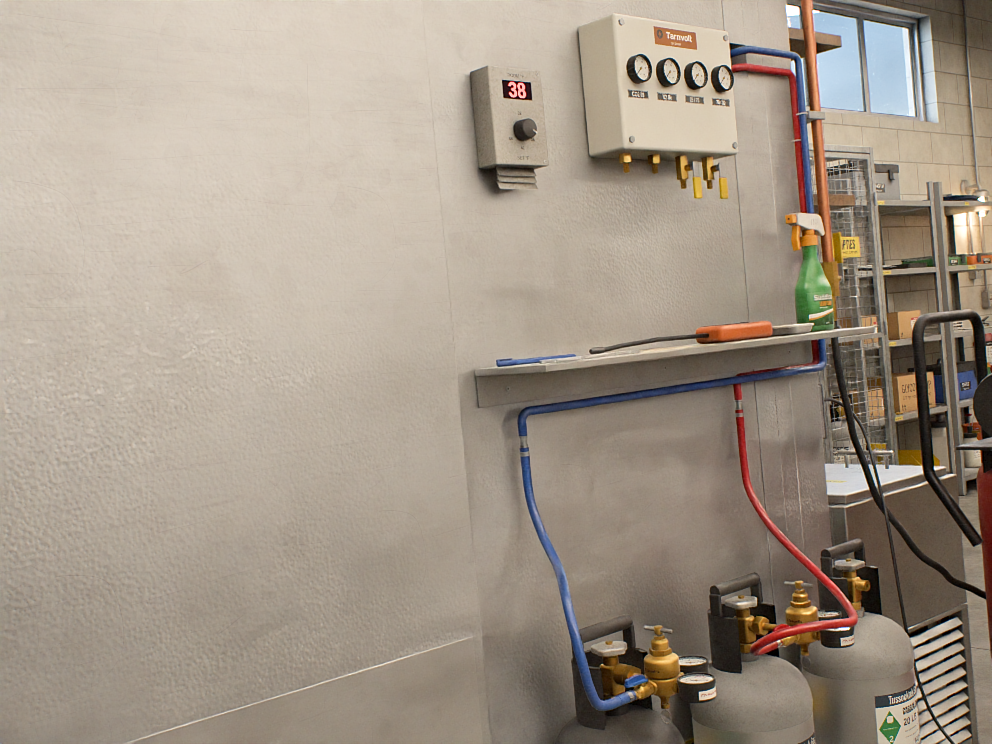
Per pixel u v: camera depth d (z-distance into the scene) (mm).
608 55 1910
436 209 1634
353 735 1512
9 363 1250
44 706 1261
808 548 2332
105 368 1318
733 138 2085
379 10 1583
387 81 1587
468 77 1801
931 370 6970
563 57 1936
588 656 1836
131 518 1331
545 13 1913
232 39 1437
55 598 1273
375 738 1534
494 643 1793
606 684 1787
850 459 5938
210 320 1404
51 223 1285
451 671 1619
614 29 1897
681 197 2117
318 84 1515
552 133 1913
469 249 1790
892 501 2610
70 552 1285
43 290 1276
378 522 1551
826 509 2377
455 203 1775
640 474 2020
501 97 1783
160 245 1366
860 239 7025
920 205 6644
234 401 1421
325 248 1513
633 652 1828
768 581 2242
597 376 1955
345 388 1525
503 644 1805
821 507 2365
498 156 1775
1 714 1232
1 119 1254
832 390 6776
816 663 2175
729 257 2201
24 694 1248
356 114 1552
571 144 1940
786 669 1971
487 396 1797
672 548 2067
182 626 1367
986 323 7844
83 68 1314
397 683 1559
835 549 2198
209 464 1396
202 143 1406
